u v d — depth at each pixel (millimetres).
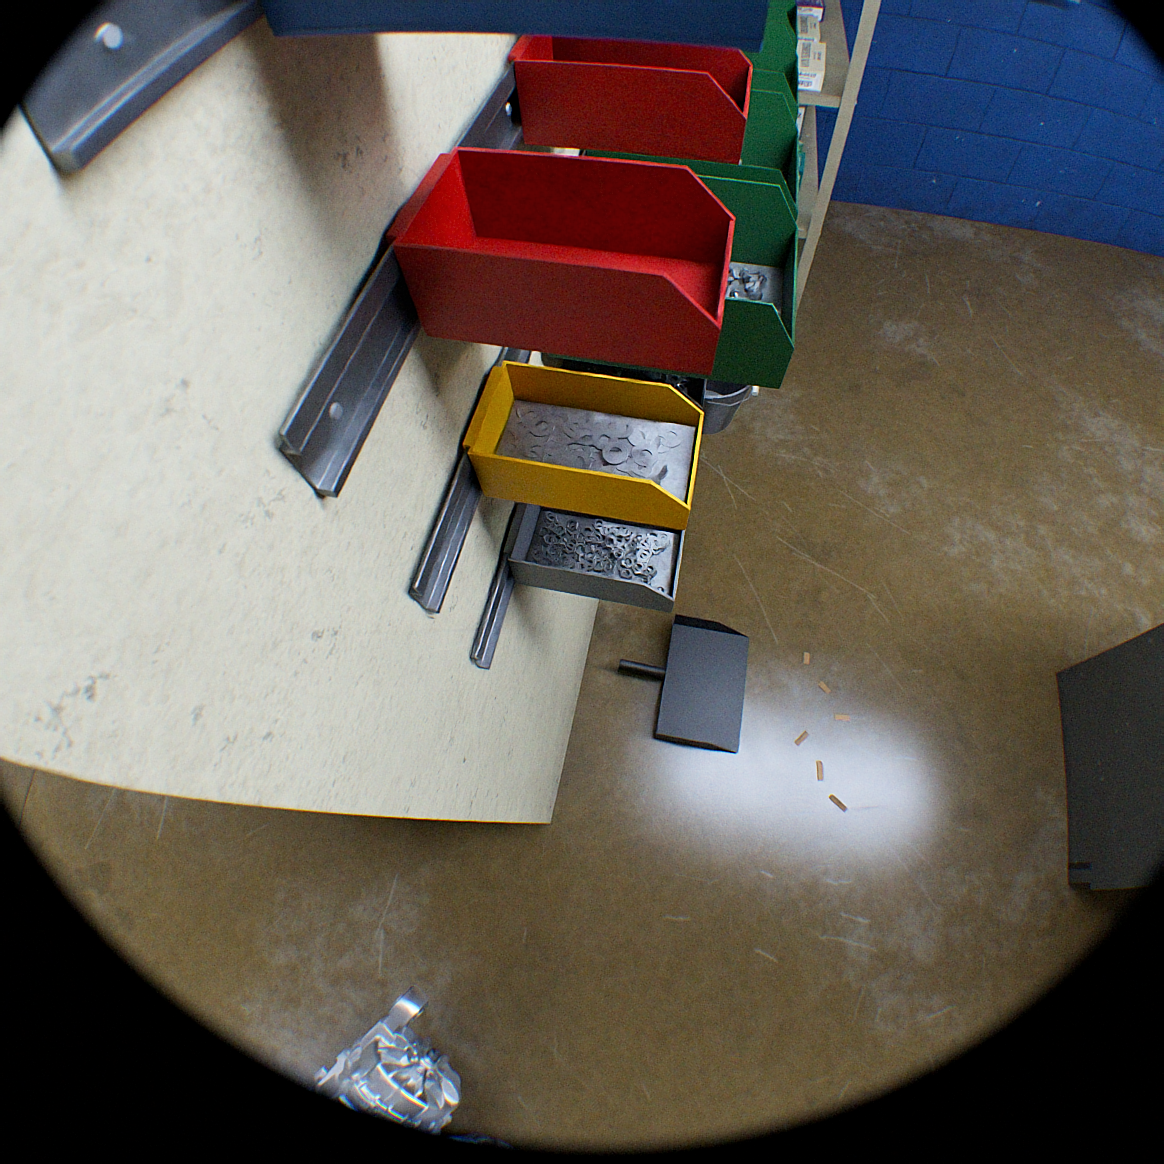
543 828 1390
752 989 1187
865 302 2273
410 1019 1042
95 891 1285
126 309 190
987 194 2416
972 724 1459
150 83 167
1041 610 1605
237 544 265
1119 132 2024
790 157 890
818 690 1532
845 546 1743
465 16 199
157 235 197
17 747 160
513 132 500
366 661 403
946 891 1261
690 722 1504
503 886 1324
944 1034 1086
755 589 1686
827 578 1694
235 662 271
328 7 202
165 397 213
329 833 1391
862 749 1448
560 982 1213
